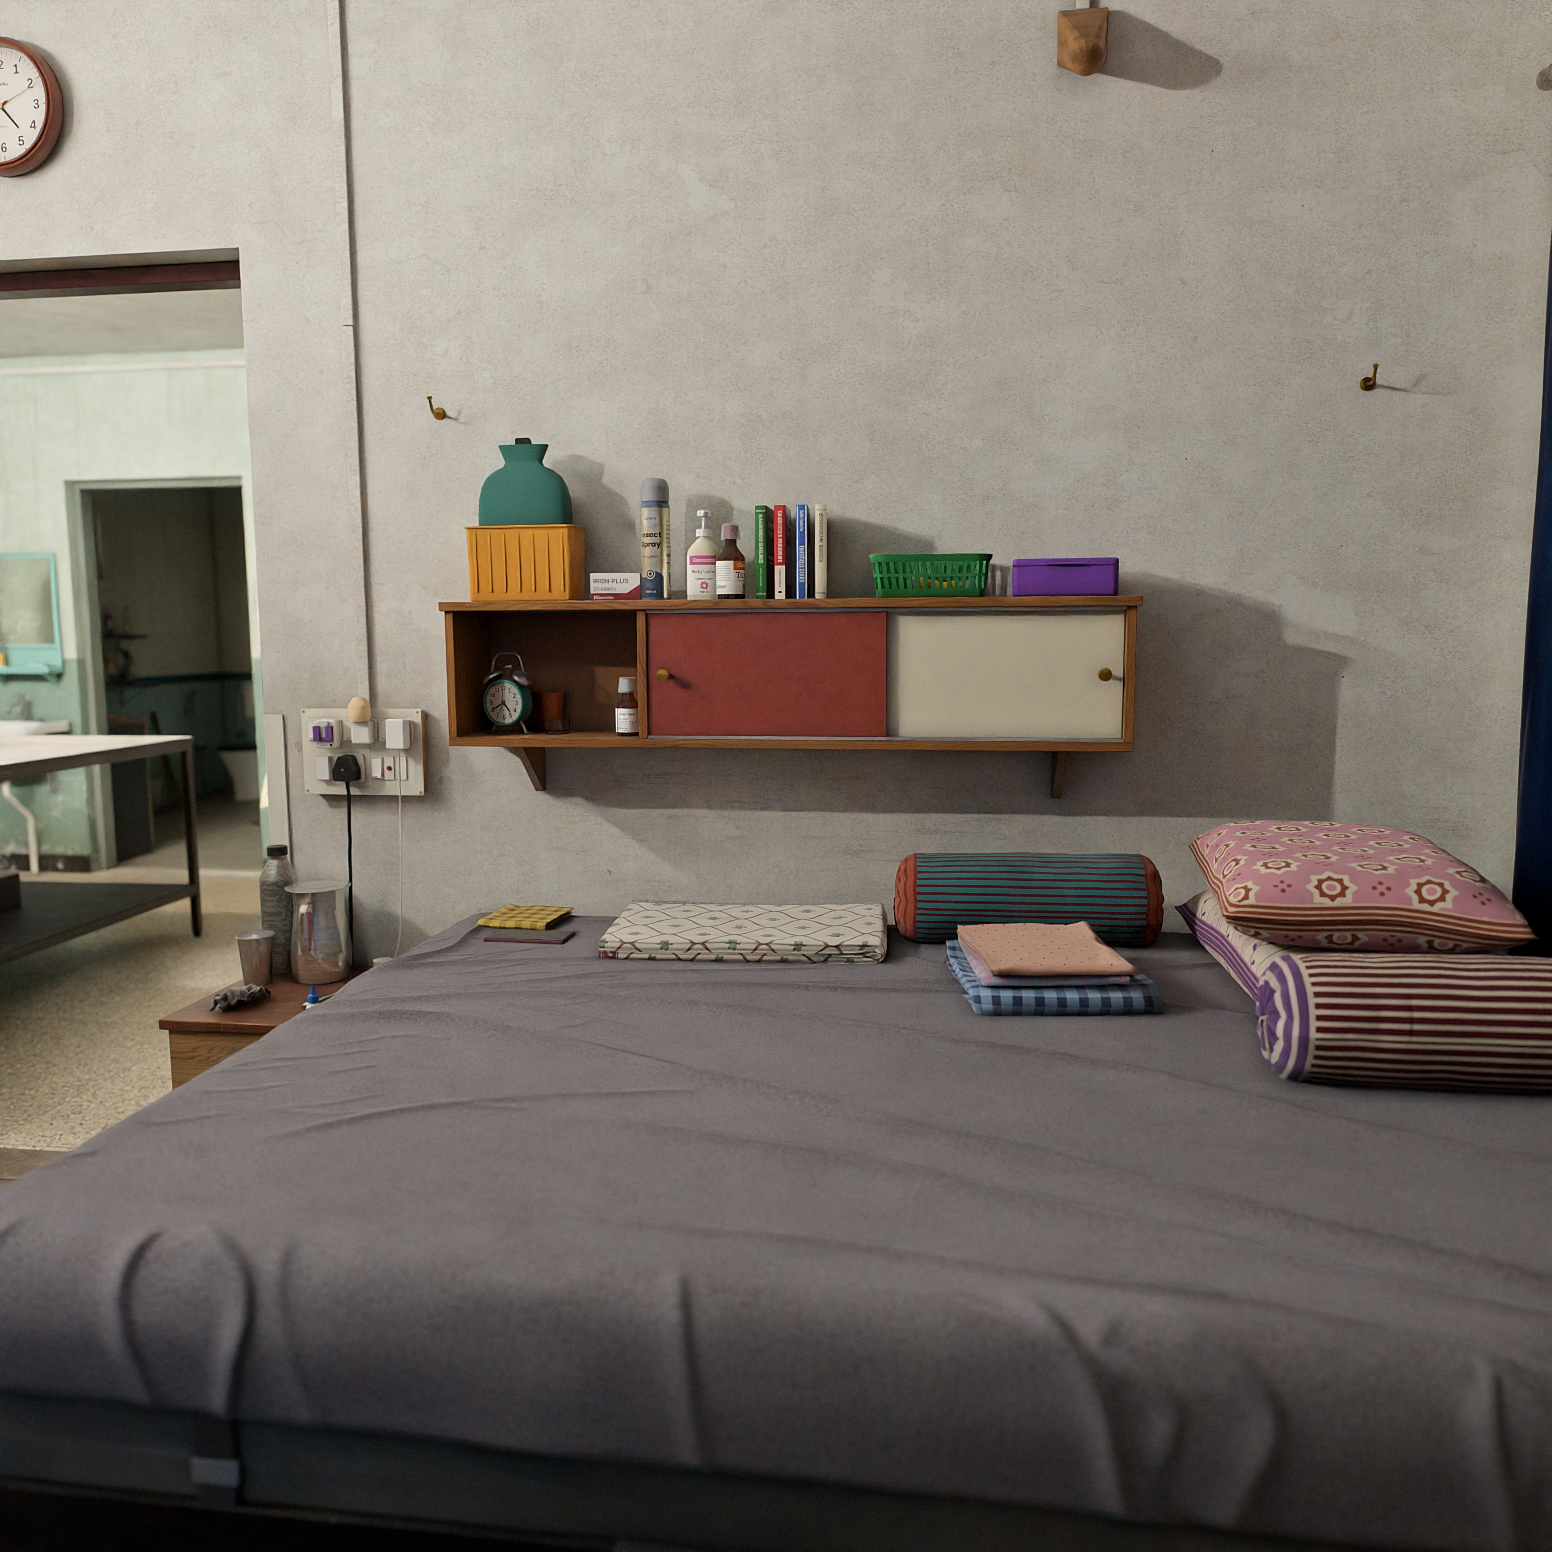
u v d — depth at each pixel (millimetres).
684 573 2468
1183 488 2314
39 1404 1146
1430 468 2249
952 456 2367
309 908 2490
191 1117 1452
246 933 2525
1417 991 1494
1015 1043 1700
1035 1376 1007
